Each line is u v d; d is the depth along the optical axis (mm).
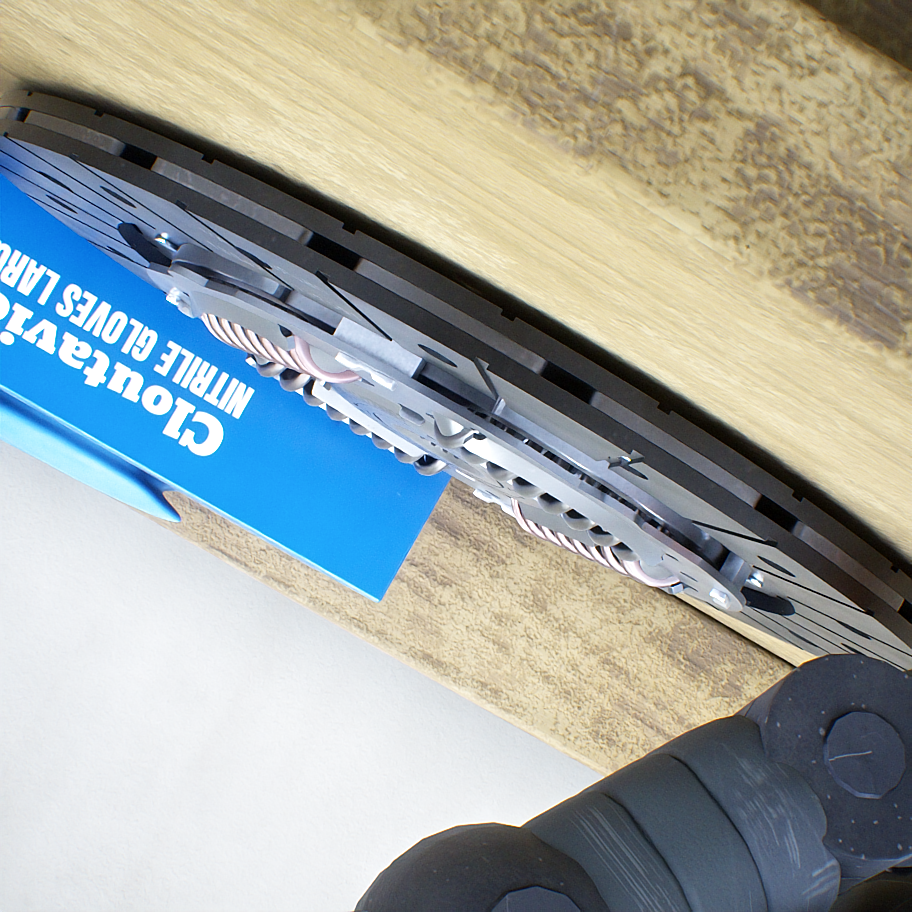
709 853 209
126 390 702
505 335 439
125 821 924
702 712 927
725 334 367
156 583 923
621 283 373
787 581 504
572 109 315
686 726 926
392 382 495
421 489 727
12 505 912
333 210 462
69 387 698
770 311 333
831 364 345
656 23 317
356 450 721
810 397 378
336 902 941
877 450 391
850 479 434
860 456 405
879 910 233
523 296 437
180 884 929
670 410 445
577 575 915
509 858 203
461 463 588
